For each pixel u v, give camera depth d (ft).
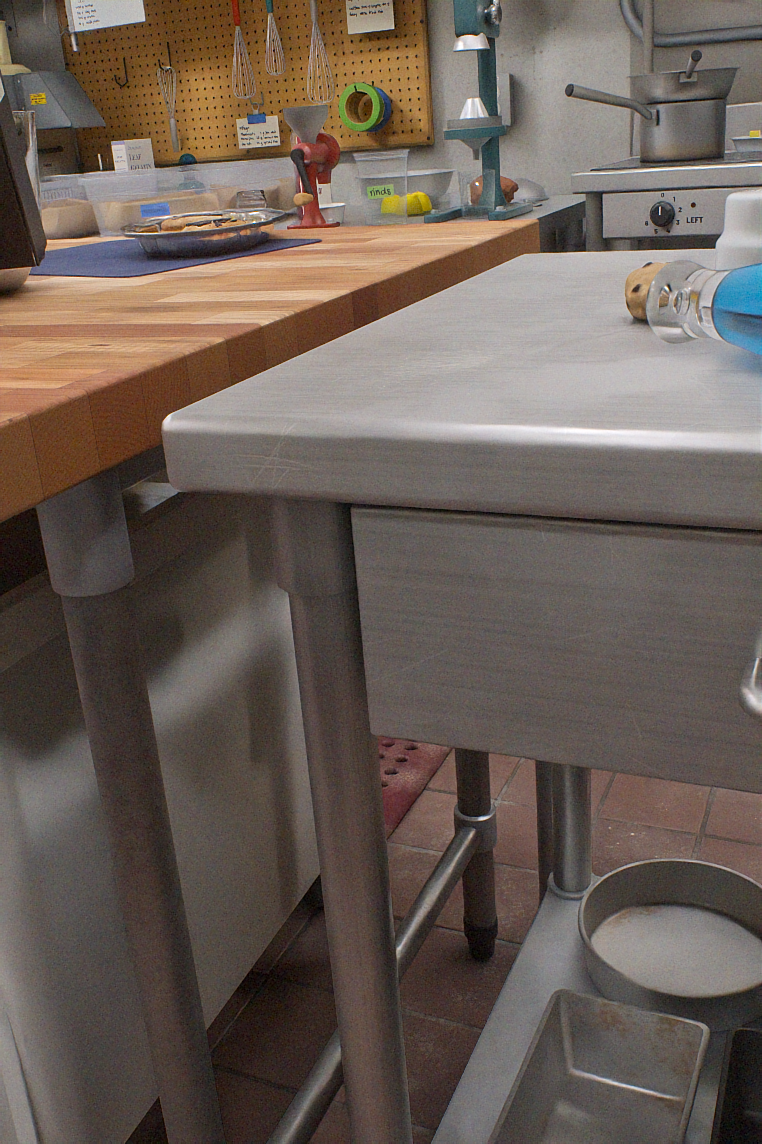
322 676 1.981
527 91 9.267
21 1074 3.363
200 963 4.032
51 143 10.468
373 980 2.227
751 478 1.441
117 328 2.438
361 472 1.667
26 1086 3.387
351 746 2.034
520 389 1.759
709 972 3.539
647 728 1.676
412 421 1.628
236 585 3.995
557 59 9.084
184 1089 2.623
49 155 10.457
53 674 3.099
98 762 2.317
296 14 9.714
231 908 4.209
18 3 10.831
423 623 1.767
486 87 7.669
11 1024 3.298
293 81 9.943
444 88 9.525
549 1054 3.084
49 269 3.692
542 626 1.684
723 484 1.458
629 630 1.630
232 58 10.089
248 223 3.695
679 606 1.586
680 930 3.729
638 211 7.243
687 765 1.672
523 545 1.648
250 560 4.071
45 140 10.391
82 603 2.172
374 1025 2.267
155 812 2.375
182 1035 2.571
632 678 1.656
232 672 4.033
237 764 4.138
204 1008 4.093
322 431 1.671
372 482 1.665
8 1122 3.524
